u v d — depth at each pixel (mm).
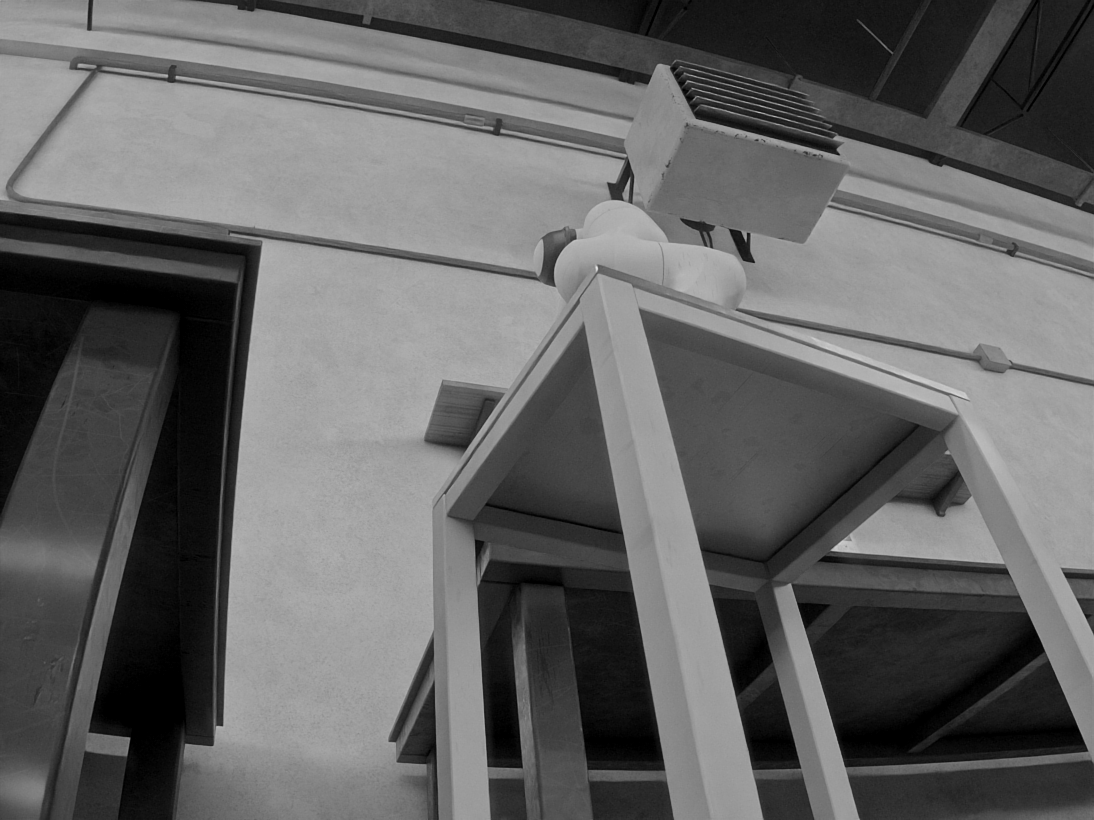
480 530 1035
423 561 2085
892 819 1888
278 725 1694
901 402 933
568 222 3364
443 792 793
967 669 1684
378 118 3586
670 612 562
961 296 3881
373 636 1904
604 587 1230
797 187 3047
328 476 2189
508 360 2689
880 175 4467
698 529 1126
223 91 3442
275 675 1771
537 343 2785
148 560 1192
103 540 621
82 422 691
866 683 1672
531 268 3073
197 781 1561
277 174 3091
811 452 1033
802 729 1028
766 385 945
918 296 3748
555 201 3454
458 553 980
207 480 1003
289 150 3229
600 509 1078
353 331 2596
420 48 4057
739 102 2990
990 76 4461
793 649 1096
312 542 2036
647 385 725
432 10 3543
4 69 3175
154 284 797
